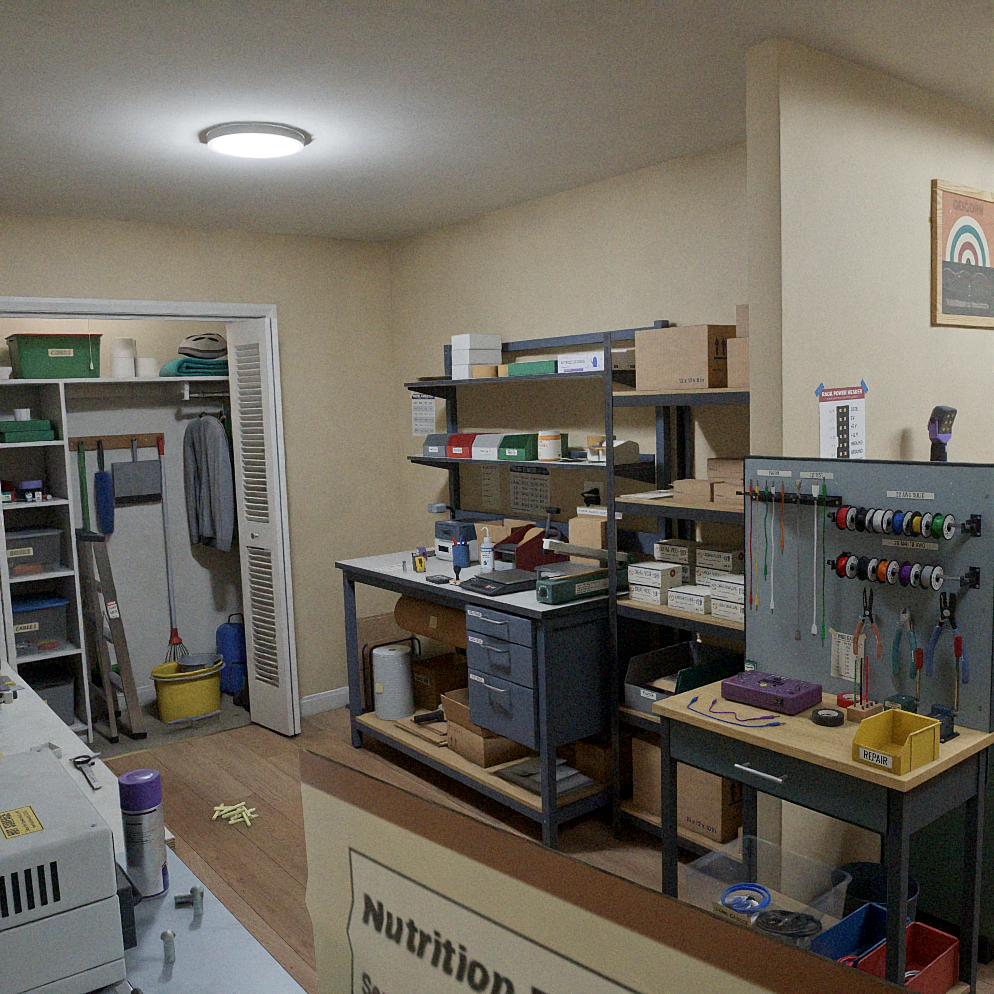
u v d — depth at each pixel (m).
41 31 2.041
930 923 2.646
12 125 2.700
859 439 2.545
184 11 1.978
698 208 3.340
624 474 3.430
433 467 4.831
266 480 4.416
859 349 2.521
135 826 1.486
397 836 0.113
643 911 0.088
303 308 4.701
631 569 3.249
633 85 2.571
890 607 2.096
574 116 2.844
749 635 2.416
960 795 1.902
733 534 3.351
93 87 2.418
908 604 2.061
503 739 3.700
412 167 3.402
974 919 1.978
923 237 2.696
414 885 0.112
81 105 2.556
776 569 2.332
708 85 2.587
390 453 5.066
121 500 4.924
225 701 5.113
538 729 3.249
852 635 2.178
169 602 5.158
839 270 2.442
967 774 1.915
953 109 2.764
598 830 3.443
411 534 5.057
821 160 2.366
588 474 3.920
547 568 3.461
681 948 0.085
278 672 4.502
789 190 2.291
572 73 2.461
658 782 3.238
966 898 1.985
